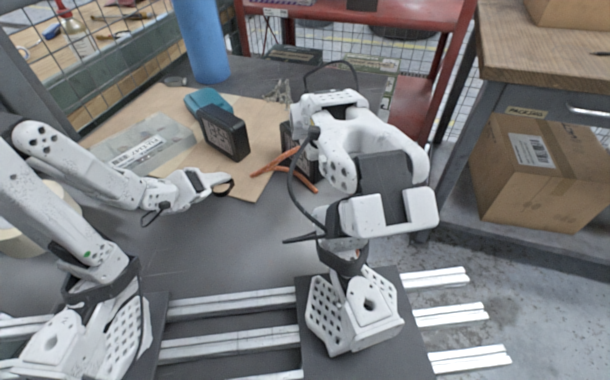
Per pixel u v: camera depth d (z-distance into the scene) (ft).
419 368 1.030
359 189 0.600
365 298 0.967
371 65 4.355
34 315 1.282
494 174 4.069
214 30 2.320
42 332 0.920
